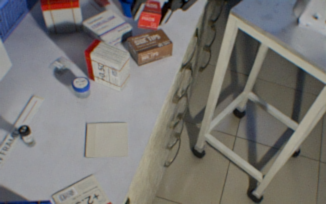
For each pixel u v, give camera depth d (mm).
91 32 850
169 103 1070
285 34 980
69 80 799
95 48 743
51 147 705
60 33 873
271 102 1969
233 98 1949
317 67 941
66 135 723
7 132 710
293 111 1955
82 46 859
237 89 1988
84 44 863
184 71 1205
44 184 662
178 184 1632
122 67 746
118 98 790
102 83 799
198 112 1867
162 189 1608
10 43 835
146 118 771
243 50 2162
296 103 1989
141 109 782
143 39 841
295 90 2041
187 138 1771
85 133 732
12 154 686
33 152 694
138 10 560
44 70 805
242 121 1873
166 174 1651
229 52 1141
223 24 2266
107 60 729
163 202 1576
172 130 1379
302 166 1771
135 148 728
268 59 2149
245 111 1838
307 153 1817
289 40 968
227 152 1515
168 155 1515
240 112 1834
